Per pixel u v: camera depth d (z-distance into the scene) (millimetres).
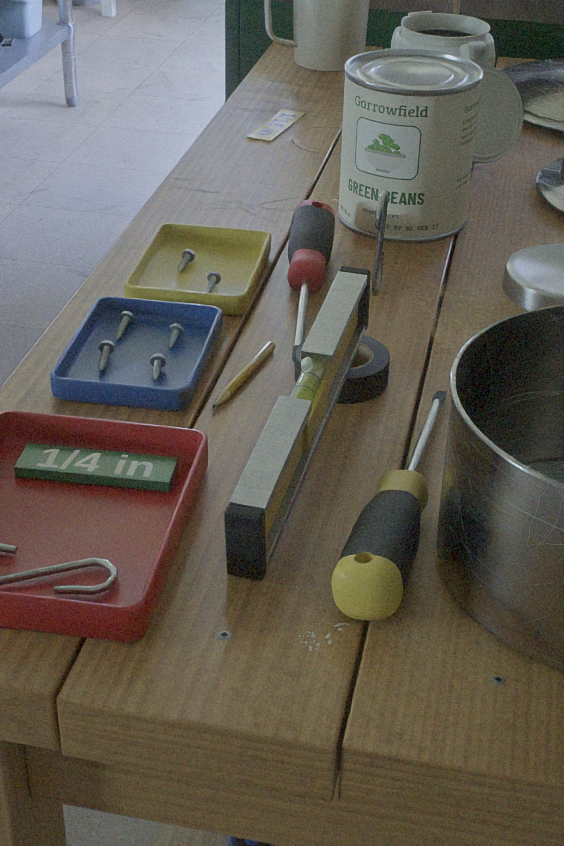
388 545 576
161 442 679
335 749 515
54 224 3044
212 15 4706
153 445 680
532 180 1048
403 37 1055
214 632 569
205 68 4141
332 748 513
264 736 518
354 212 943
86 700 532
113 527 629
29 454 670
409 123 885
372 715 528
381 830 599
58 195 3198
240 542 587
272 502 616
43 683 540
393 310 843
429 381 764
